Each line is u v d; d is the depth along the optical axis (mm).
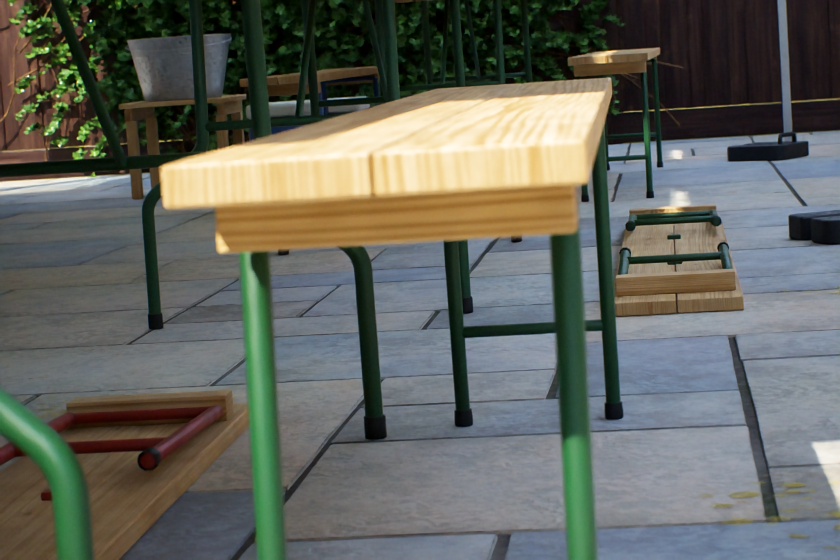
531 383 3269
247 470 2728
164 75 8475
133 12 10426
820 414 2851
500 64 6894
